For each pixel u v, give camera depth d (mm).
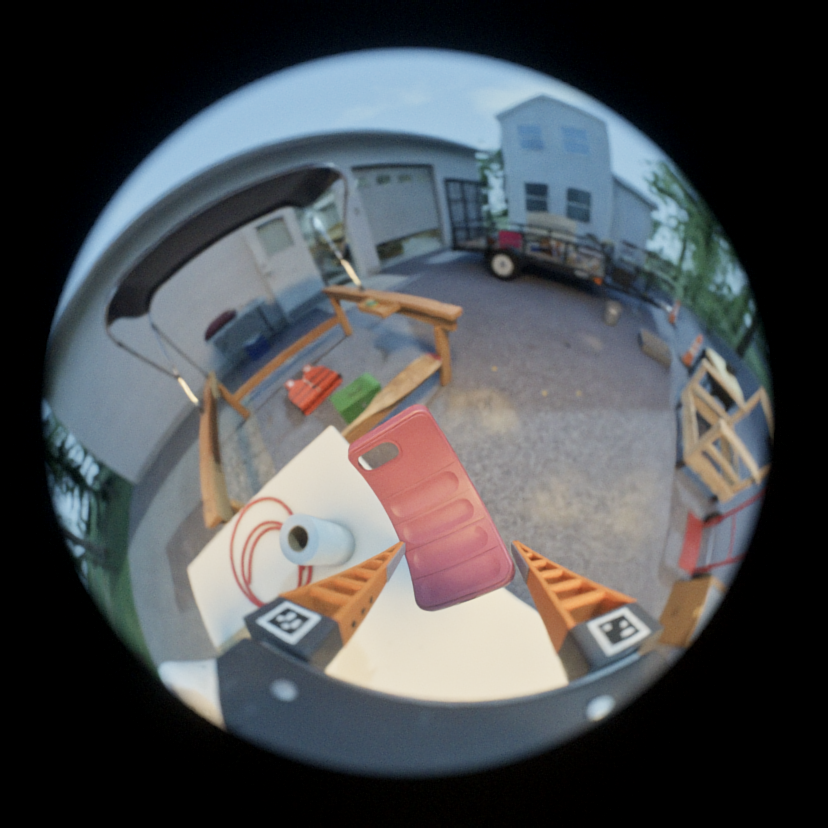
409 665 187
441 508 152
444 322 1088
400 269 3660
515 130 1805
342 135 1222
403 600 271
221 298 2114
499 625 210
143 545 981
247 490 1315
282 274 2510
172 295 1452
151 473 1821
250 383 1730
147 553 914
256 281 2391
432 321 1153
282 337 2851
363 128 1203
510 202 4491
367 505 392
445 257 3778
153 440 1950
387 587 289
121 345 326
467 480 152
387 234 3576
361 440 159
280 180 503
